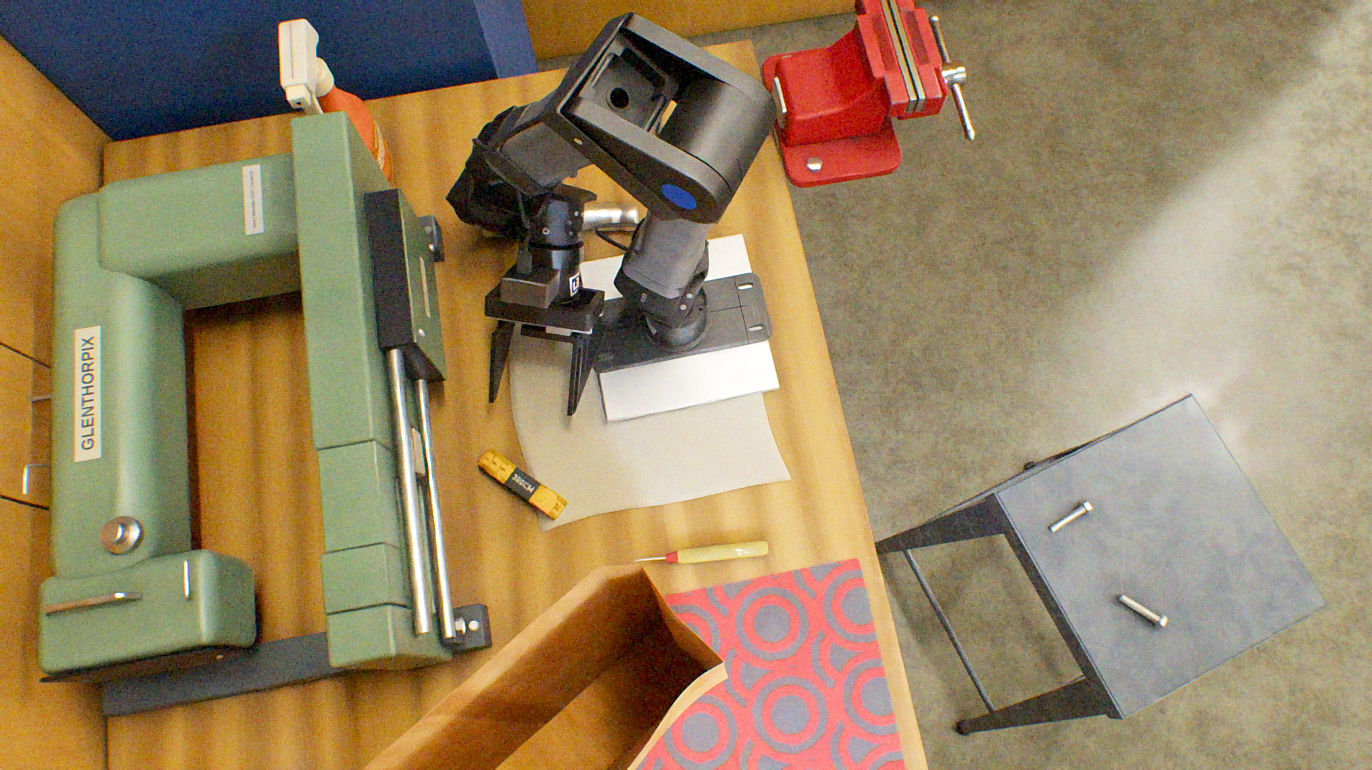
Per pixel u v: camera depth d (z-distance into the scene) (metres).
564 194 0.856
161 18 0.938
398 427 0.797
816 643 0.911
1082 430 1.904
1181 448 1.216
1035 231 2.033
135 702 0.861
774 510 0.950
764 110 0.626
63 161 0.993
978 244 2.024
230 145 1.070
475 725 0.636
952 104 2.125
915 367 1.942
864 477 1.875
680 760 0.880
